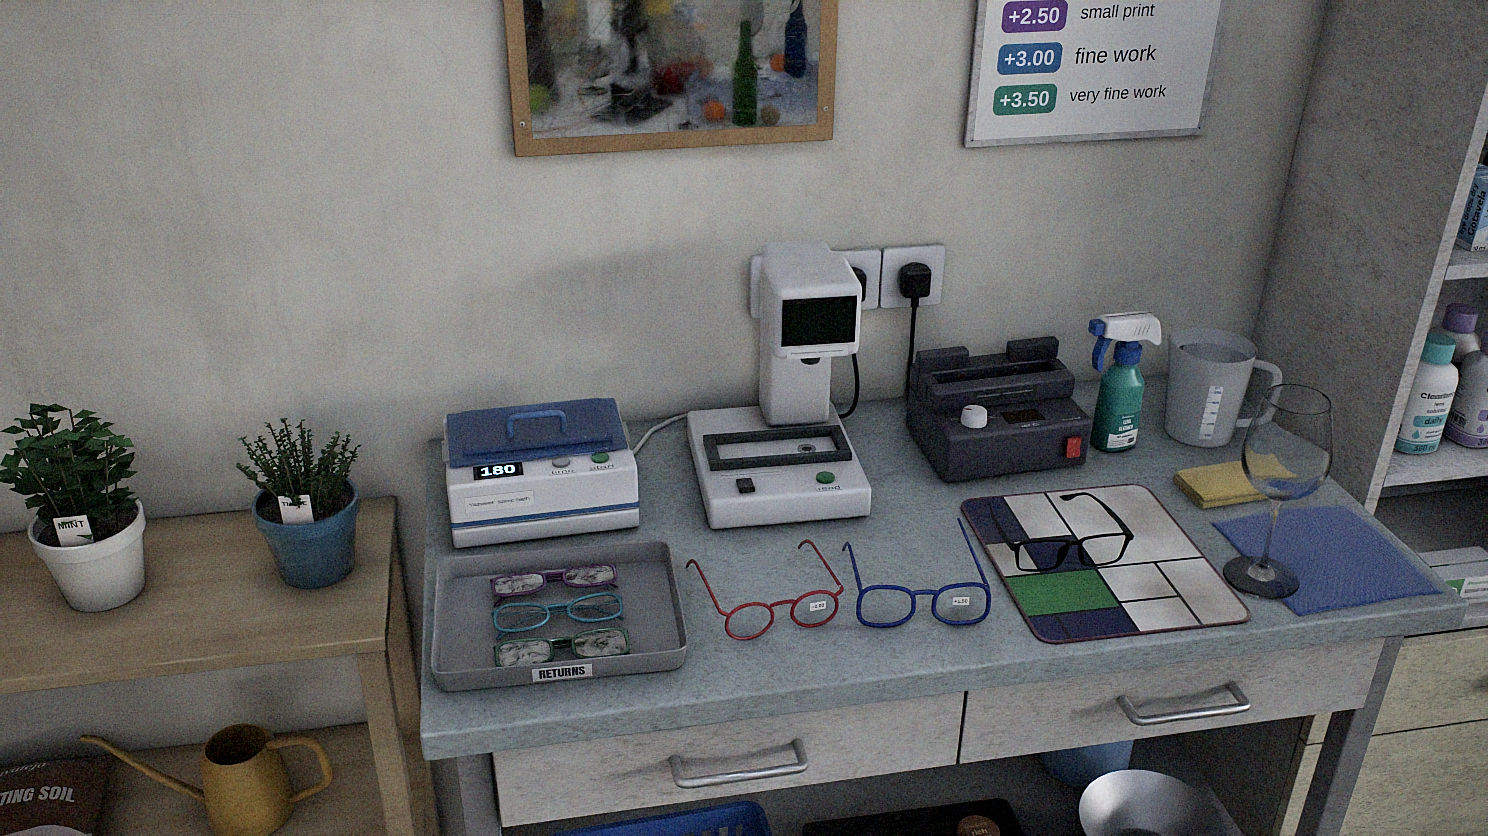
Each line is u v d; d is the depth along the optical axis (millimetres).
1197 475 1587
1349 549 1483
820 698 1288
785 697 1278
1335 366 1674
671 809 1879
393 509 1688
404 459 1695
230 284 1538
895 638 1342
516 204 1557
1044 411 1614
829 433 1605
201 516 1669
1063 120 1627
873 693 1298
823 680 1285
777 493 1496
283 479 1480
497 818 1346
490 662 1301
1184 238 1756
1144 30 1589
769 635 1345
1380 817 1928
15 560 1584
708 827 1768
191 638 1459
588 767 1314
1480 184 1496
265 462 1469
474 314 1615
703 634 1346
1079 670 1337
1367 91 1567
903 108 1590
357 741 1854
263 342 1581
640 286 1639
